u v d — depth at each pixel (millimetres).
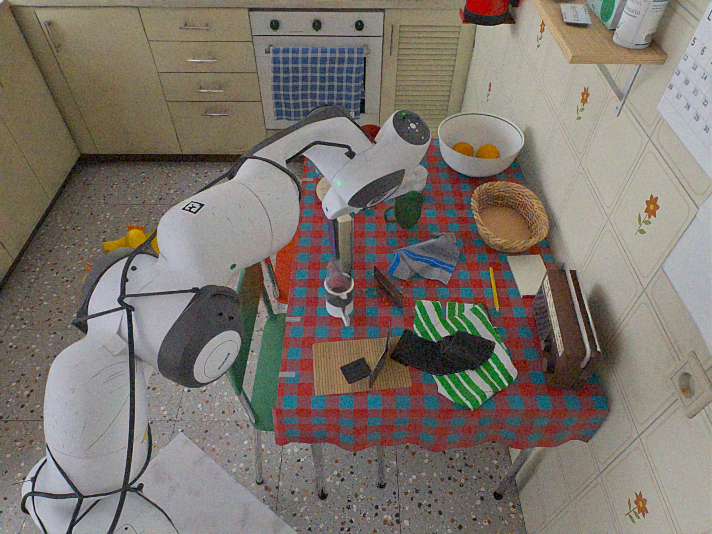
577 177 1221
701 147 775
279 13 2188
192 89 2452
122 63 2353
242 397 1224
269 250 629
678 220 840
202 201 572
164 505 1011
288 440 1124
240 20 2208
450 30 2245
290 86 2364
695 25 800
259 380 1418
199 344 525
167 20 2207
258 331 2074
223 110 2538
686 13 822
